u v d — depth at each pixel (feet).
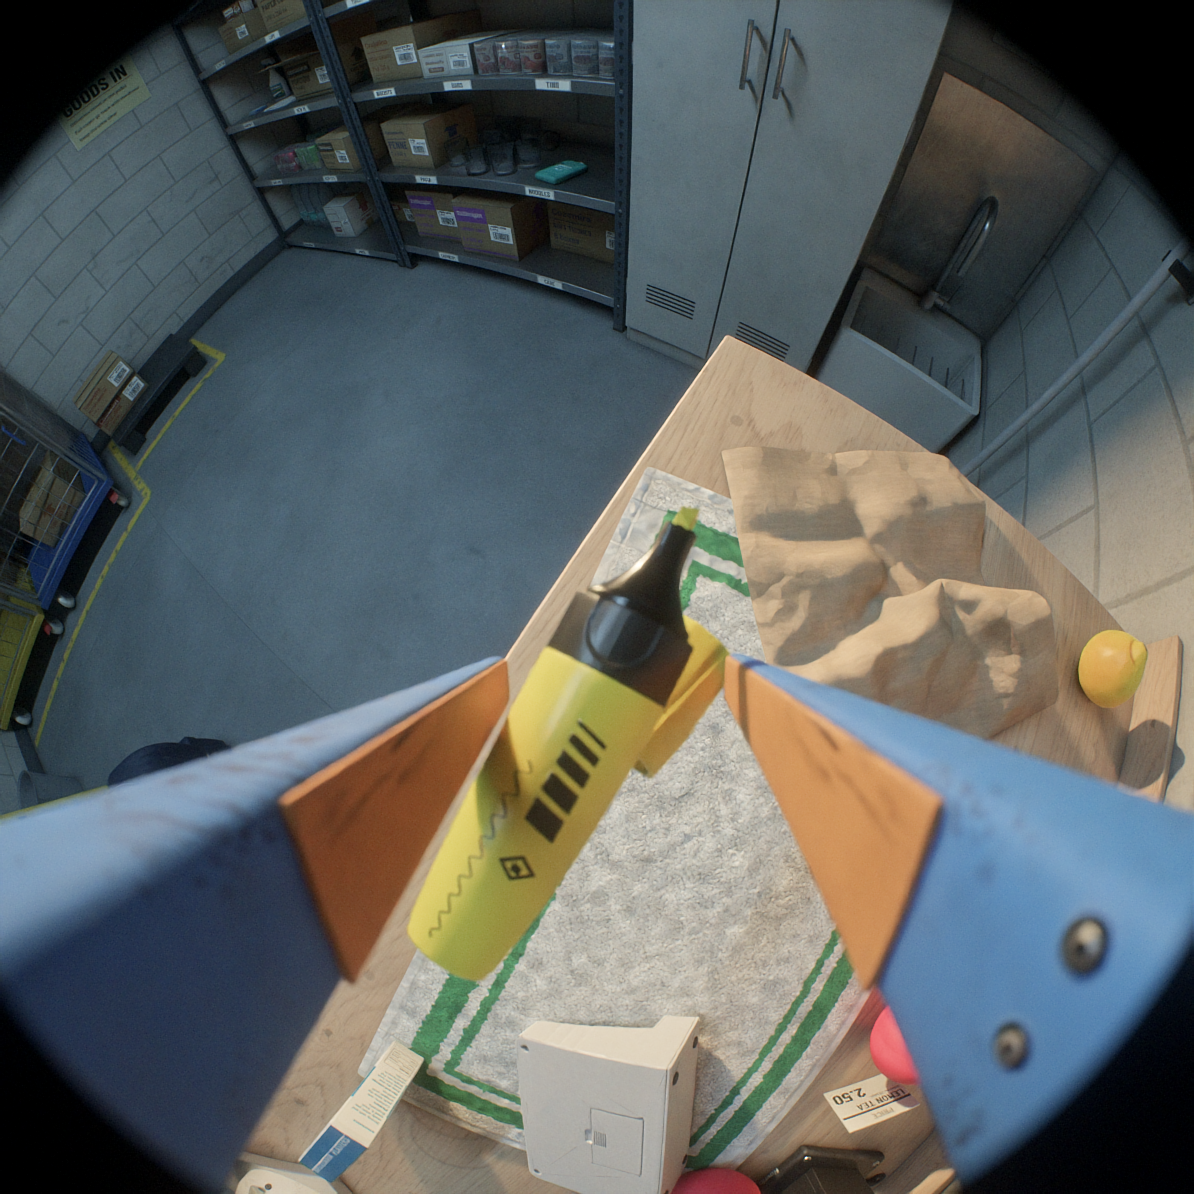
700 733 0.915
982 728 0.855
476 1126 0.638
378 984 0.782
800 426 1.128
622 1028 0.695
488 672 0.318
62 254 2.678
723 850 0.843
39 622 3.756
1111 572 1.178
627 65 1.975
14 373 2.955
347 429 4.782
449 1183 0.561
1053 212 1.665
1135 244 0.875
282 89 3.416
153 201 3.493
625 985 0.765
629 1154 0.488
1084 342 1.588
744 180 2.469
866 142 1.671
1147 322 0.928
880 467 1.044
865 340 3.282
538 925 0.815
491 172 3.725
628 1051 0.610
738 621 0.976
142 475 4.941
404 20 2.553
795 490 1.040
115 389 4.339
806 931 0.773
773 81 1.603
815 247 2.668
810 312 3.243
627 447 4.510
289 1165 0.512
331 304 5.549
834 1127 0.572
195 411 5.179
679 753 0.906
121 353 4.694
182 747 3.082
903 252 3.204
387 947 0.812
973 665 0.840
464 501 4.421
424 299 5.377
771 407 1.148
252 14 1.595
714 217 2.922
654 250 3.555
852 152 1.798
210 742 3.575
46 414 3.859
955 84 1.325
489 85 2.500
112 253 3.469
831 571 0.951
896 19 0.753
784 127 1.899
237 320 5.750
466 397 4.794
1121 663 0.673
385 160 4.155
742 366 1.192
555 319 5.095
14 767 3.142
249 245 5.667
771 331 3.682
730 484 1.066
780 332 3.630
